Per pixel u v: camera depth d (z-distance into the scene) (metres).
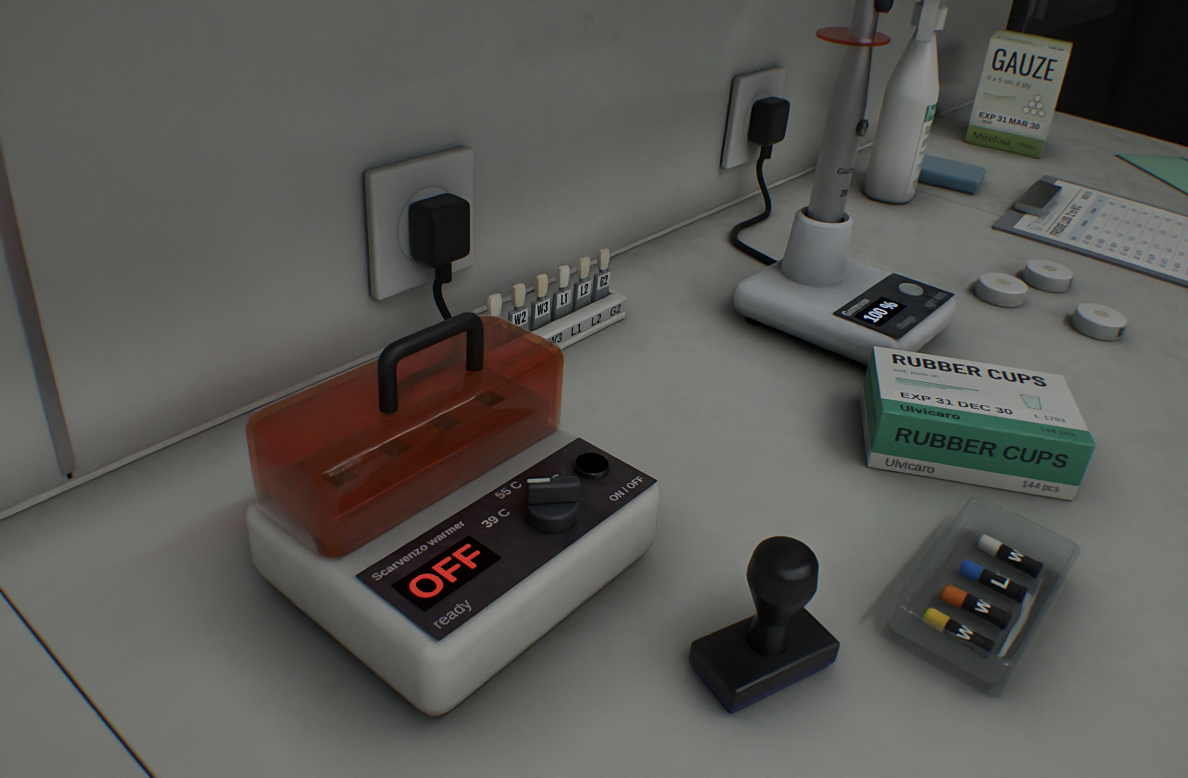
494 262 0.678
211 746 0.357
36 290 0.431
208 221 0.489
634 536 0.438
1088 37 1.840
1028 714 0.400
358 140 0.544
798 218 0.677
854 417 0.598
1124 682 0.418
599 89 0.697
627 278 0.754
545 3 0.620
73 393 0.465
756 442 0.565
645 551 0.456
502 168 0.648
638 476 0.443
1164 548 0.505
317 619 0.398
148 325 0.485
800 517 0.507
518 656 0.409
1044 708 0.403
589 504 0.422
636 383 0.614
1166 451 0.591
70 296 0.445
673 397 0.603
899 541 0.495
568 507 0.406
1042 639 0.440
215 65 0.459
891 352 0.592
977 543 0.485
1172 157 1.209
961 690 0.410
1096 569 0.486
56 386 0.457
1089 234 0.917
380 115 0.550
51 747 0.349
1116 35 2.042
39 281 0.430
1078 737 0.390
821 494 0.526
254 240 0.515
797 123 0.967
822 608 0.448
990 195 1.006
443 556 0.386
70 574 0.428
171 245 0.478
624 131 0.741
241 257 0.513
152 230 0.466
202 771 0.347
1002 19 1.353
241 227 0.506
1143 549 0.503
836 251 0.674
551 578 0.391
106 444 0.491
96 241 0.445
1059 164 1.134
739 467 0.542
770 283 0.684
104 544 0.448
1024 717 0.398
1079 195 1.023
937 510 0.521
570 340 0.648
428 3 0.546
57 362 0.452
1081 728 0.394
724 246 0.827
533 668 0.404
